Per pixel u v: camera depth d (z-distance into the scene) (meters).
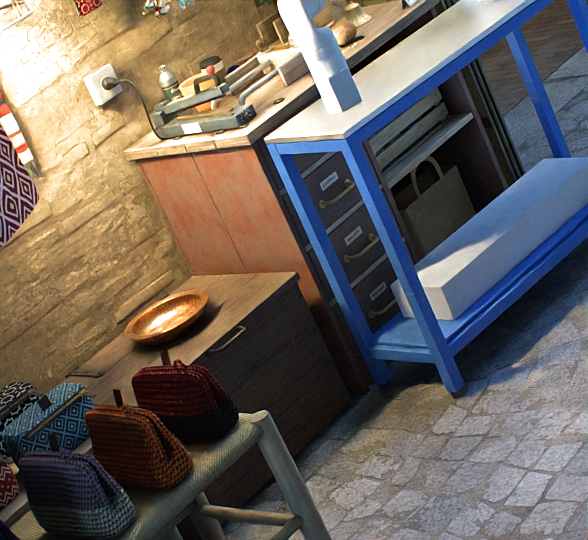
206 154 4.523
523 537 3.670
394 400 4.535
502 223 4.625
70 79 4.633
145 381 3.725
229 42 5.021
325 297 4.544
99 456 3.631
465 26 4.529
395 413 4.462
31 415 3.908
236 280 4.583
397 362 4.739
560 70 6.443
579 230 4.661
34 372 4.519
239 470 4.309
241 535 4.217
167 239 4.848
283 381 4.421
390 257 4.262
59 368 4.575
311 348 4.492
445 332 4.408
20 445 3.850
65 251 4.603
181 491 3.514
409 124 4.873
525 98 6.321
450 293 4.438
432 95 4.943
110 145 4.719
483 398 4.330
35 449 3.856
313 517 3.748
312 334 4.496
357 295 4.625
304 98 4.493
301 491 3.725
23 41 4.534
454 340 4.373
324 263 4.482
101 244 4.689
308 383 4.481
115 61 4.733
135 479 3.560
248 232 4.587
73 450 3.931
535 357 4.415
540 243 4.647
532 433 4.059
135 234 4.773
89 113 4.673
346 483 4.234
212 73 4.430
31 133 4.542
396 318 4.620
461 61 4.370
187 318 4.339
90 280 4.658
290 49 4.715
